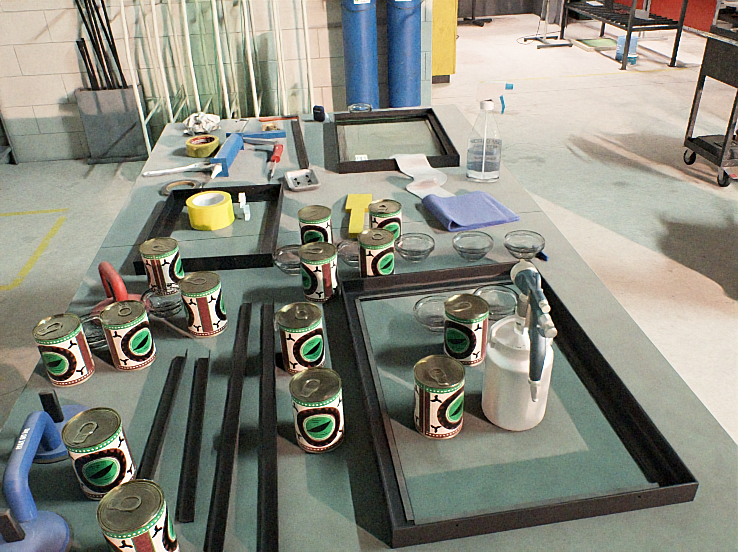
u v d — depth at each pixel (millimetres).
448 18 5778
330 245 1268
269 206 1672
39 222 3666
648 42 7371
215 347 1154
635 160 4185
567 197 3716
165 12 4160
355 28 4102
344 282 1276
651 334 2548
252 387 1055
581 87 5783
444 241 1478
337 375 917
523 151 4402
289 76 4461
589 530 797
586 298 1251
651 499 814
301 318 1045
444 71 6018
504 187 1738
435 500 845
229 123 2332
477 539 792
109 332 1060
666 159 4181
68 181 4206
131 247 1506
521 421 935
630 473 873
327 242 1271
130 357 1085
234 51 4334
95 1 4079
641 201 3633
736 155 3727
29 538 783
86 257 3277
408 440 940
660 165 4095
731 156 3724
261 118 2356
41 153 4529
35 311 2850
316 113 2293
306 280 1247
